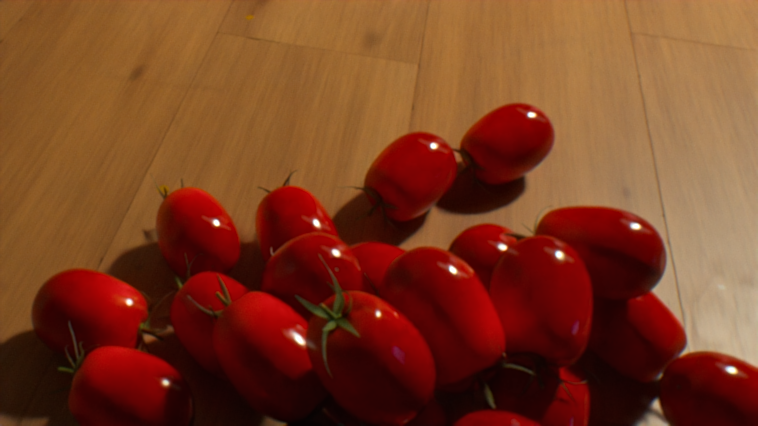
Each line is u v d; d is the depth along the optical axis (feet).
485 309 1.537
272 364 1.560
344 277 1.700
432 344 1.526
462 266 1.578
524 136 2.247
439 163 2.164
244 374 1.584
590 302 1.633
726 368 1.595
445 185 2.177
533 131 2.254
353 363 1.393
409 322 1.472
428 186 2.146
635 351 1.772
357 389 1.406
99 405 1.638
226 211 2.050
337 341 1.413
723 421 1.562
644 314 1.783
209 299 1.806
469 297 1.535
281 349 1.569
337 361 1.402
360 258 1.898
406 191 2.133
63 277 1.851
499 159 2.242
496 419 1.373
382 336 1.403
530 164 2.265
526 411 1.619
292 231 1.972
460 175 2.291
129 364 1.672
